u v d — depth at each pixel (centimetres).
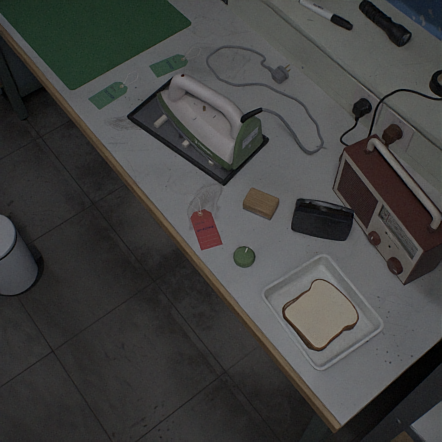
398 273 112.2
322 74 137.5
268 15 142.2
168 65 145.0
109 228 220.6
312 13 134.2
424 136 120.6
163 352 196.7
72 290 208.0
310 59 138.1
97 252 215.6
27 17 153.3
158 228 220.6
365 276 116.6
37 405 188.1
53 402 188.6
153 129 134.1
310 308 110.0
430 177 126.2
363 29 131.6
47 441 182.6
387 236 112.6
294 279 115.3
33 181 231.2
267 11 141.6
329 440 182.7
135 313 203.7
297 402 188.5
